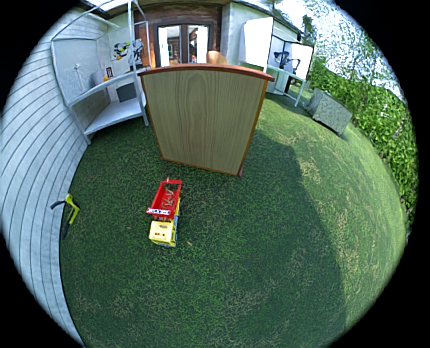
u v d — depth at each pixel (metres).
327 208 0.731
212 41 1.848
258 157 1.082
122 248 0.562
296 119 1.817
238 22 1.196
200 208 0.776
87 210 0.675
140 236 0.632
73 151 0.888
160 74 0.463
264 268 0.525
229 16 1.071
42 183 0.374
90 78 0.926
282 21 0.943
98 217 0.660
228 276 0.513
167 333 0.232
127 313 0.274
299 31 1.011
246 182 0.908
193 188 0.867
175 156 0.957
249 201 0.810
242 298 0.417
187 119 0.661
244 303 0.393
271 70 2.347
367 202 0.667
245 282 0.482
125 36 1.106
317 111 1.781
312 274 0.422
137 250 0.573
